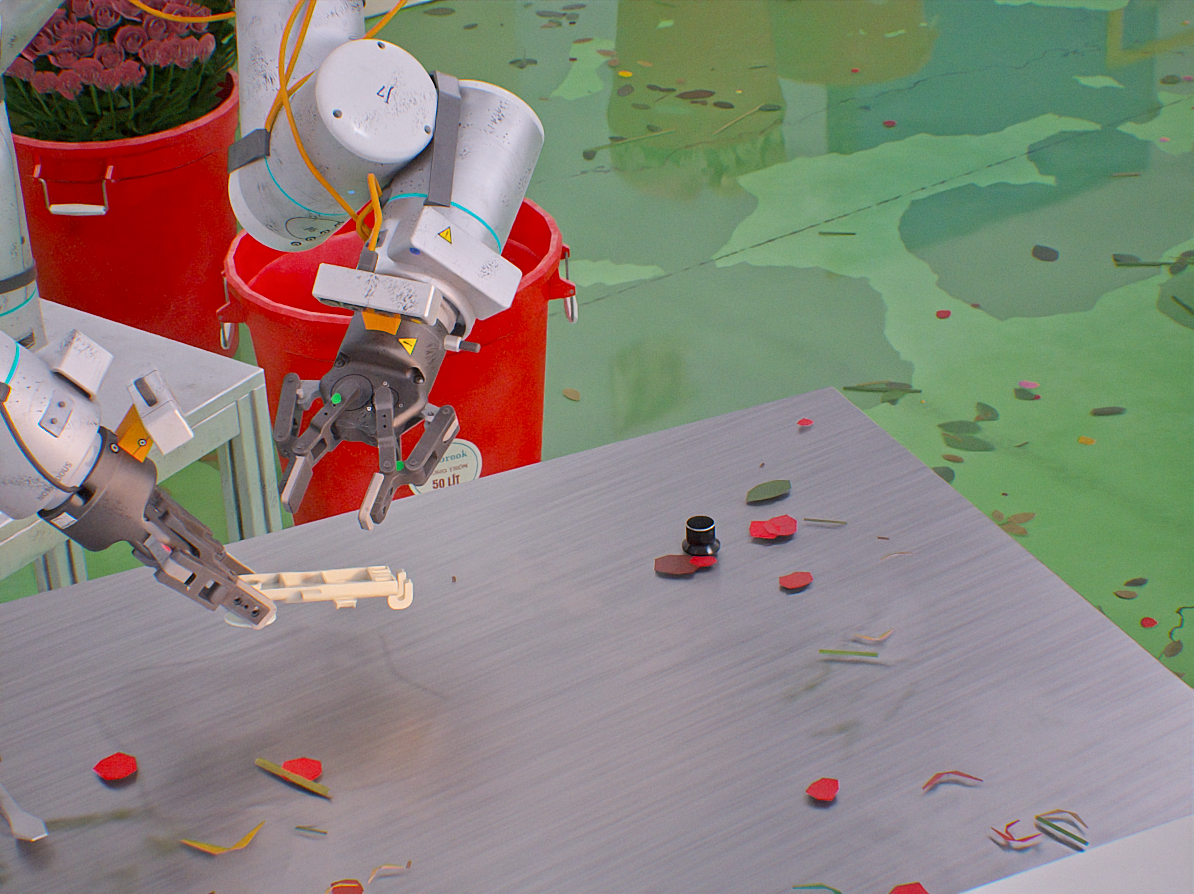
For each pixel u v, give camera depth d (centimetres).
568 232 458.4
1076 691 181.0
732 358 412.7
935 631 188.5
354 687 186.2
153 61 380.2
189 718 183.9
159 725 183.4
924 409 394.5
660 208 465.3
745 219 459.2
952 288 430.5
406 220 192.8
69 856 170.7
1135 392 395.6
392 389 191.5
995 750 175.5
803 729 178.8
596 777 175.2
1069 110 495.2
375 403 190.0
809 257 444.0
